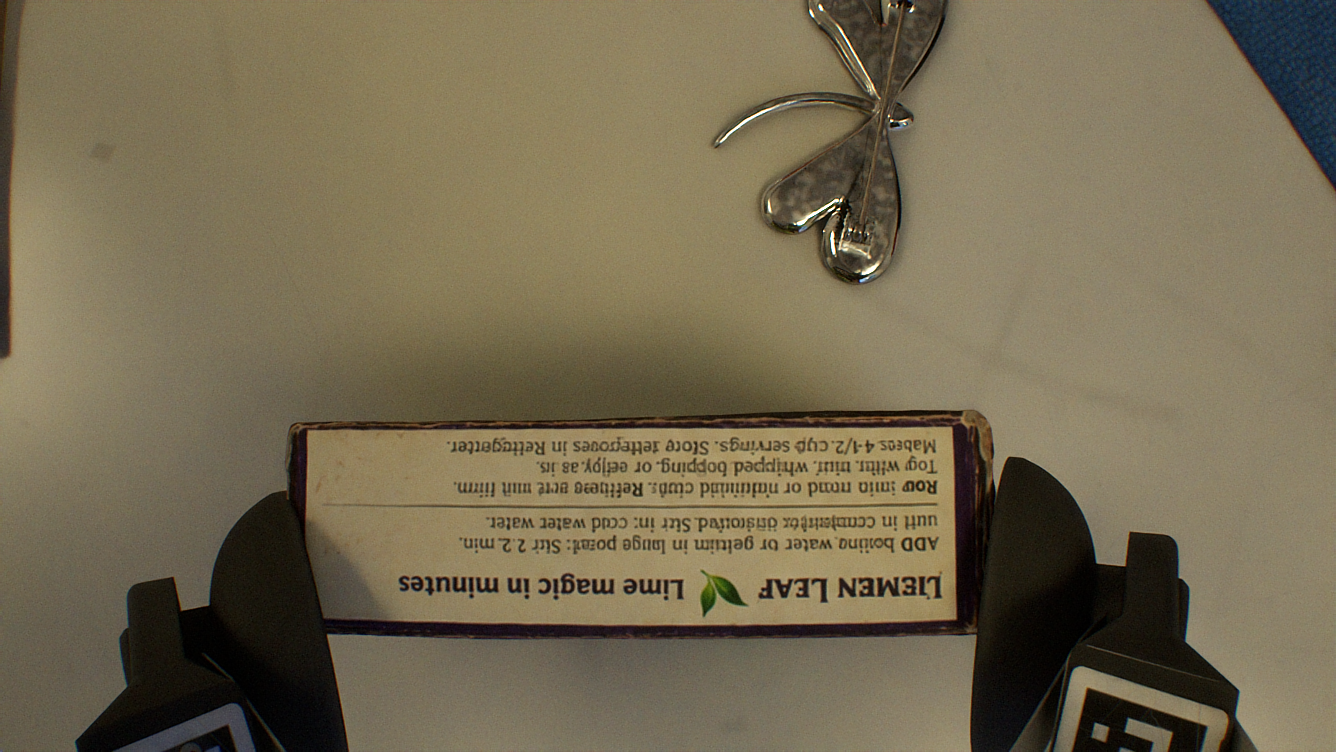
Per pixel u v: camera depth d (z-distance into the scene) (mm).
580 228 224
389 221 226
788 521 143
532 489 145
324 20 233
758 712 210
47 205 231
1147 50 223
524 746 211
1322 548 208
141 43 235
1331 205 217
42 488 222
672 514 144
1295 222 217
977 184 221
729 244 222
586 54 229
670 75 227
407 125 229
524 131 227
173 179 230
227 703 120
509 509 145
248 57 233
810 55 226
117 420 223
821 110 225
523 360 221
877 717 208
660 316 221
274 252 226
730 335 219
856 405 216
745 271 221
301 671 135
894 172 219
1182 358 214
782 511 143
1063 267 218
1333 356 213
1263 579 208
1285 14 221
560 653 213
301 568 138
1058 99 223
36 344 227
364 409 221
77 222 230
